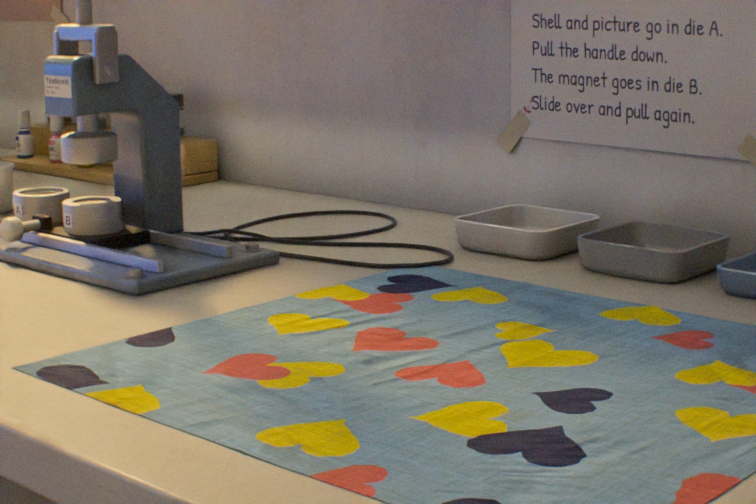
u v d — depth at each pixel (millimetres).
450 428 728
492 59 1296
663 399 770
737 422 728
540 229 1233
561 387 795
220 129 1581
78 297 1027
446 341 897
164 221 1198
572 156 1252
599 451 690
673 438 706
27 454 725
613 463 673
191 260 1098
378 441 710
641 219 1212
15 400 780
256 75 1524
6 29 1861
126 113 1172
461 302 997
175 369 839
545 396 780
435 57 1343
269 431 724
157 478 661
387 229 1275
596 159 1234
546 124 1263
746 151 1126
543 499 629
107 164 1639
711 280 1062
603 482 648
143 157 1172
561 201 1269
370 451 695
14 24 1846
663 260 1042
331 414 749
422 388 795
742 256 1048
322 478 658
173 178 1199
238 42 1536
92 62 1115
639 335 905
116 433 725
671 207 1188
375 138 1417
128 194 1193
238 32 1533
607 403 765
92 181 1578
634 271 1063
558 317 954
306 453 693
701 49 1139
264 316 963
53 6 1770
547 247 1131
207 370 836
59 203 1203
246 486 651
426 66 1353
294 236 1251
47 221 1168
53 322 955
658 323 934
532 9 1252
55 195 1199
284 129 1508
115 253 1087
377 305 993
